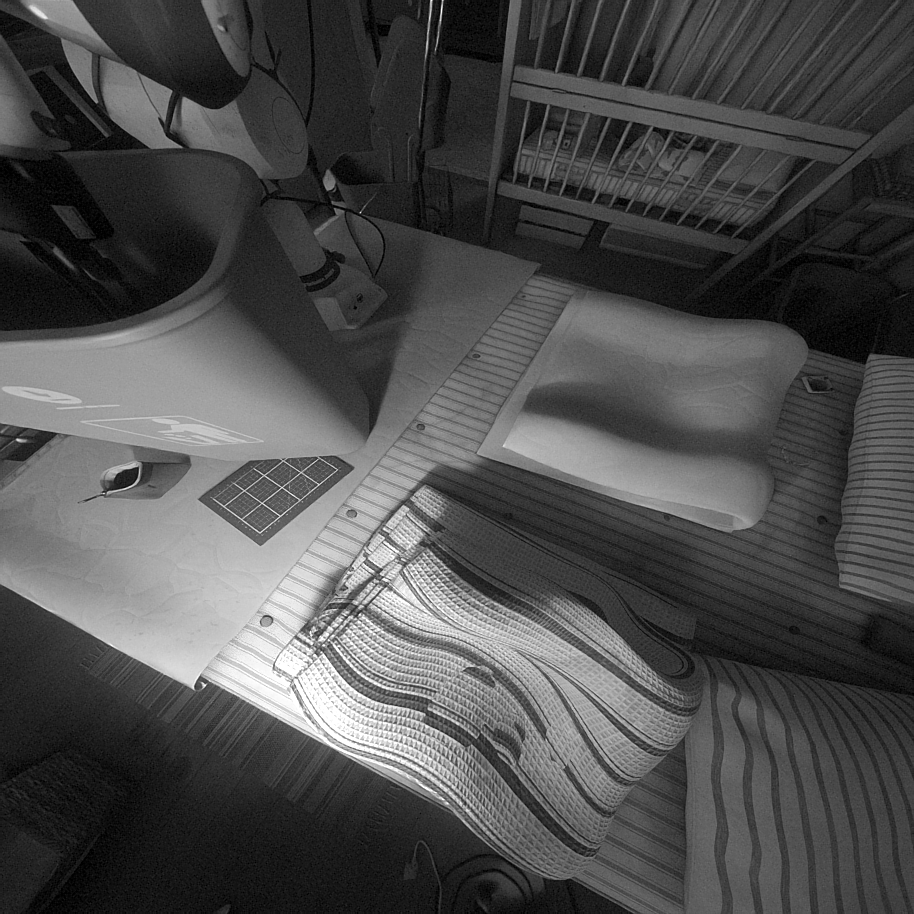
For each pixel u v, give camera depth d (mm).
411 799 775
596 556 457
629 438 457
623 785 284
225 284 149
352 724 300
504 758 319
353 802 768
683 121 853
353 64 1335
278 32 1083
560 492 493
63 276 203
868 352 711
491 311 624
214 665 410
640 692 299
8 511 475
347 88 1380
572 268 1440
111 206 226
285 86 269
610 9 976
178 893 716
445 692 344
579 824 284
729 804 303
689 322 555
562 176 1118
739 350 517
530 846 278
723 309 1353
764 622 429
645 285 1402
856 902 261
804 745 305
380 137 917
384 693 322
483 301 633
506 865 733
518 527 478
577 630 342
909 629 416
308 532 467
